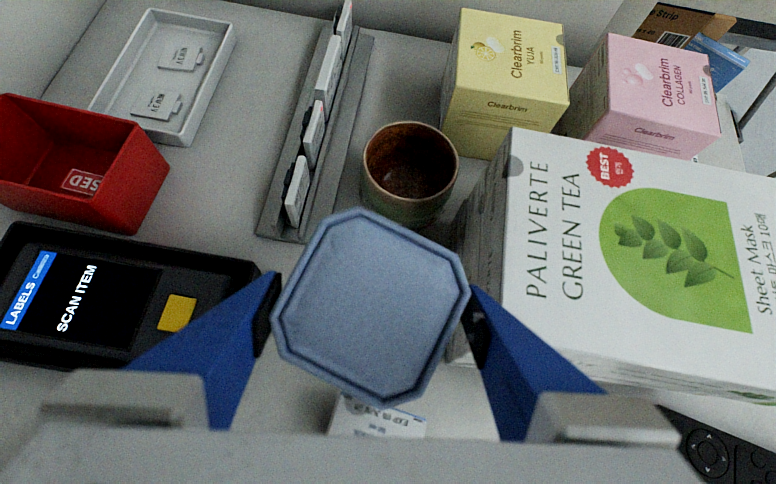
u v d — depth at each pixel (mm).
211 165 360
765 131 1690
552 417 79
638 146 340
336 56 366
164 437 61
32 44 358
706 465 281
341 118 387
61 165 342
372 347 127
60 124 324
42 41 367
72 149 349
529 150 226
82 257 290
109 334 271
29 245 291
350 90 402
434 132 316
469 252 278
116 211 298
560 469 63
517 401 99
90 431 61
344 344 127
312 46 429
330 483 57
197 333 101
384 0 432
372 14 449
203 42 412
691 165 232
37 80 369
